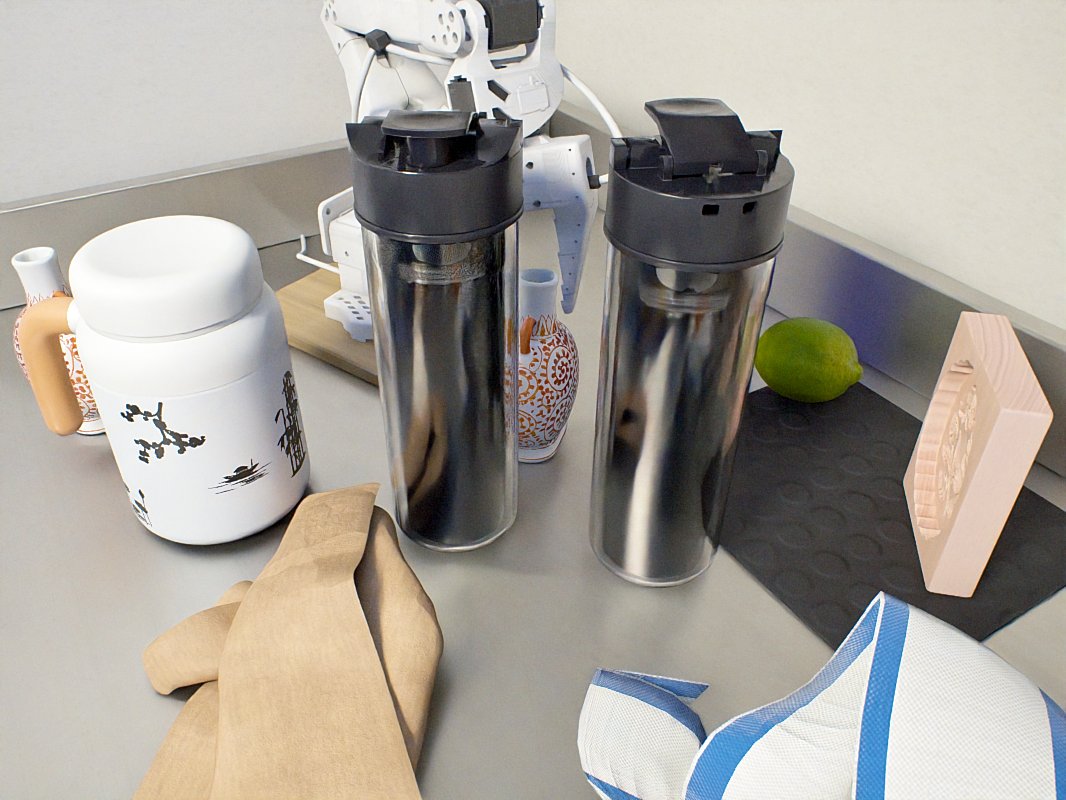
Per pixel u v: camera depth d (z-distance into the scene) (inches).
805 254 25.75
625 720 13.82
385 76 22.17
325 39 29.71
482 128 14.15
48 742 15.15
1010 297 21.82
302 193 30.69
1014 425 15.30
